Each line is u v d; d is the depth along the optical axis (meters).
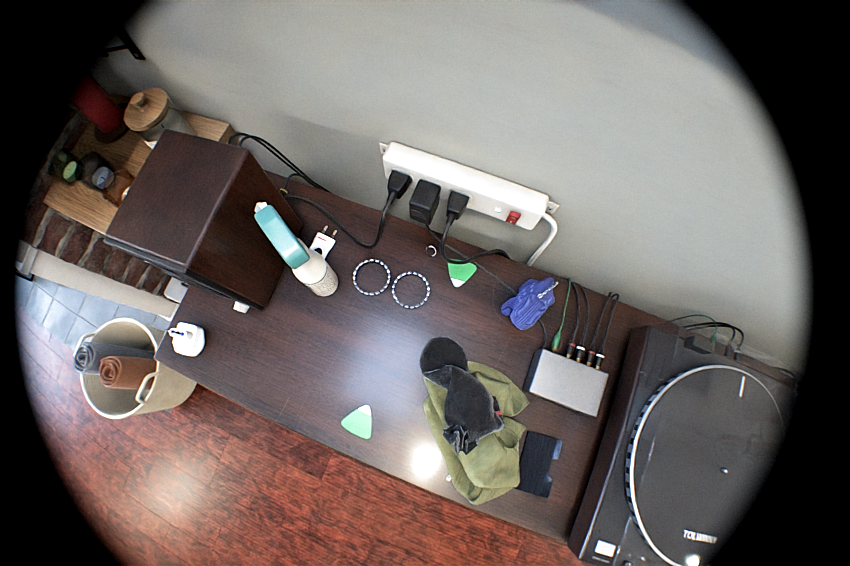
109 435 1.263
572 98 0.310
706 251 0.422
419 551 1.163
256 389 0.551
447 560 1.154
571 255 0.587
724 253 0.408
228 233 0.423
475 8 0.264
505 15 0.260
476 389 0.500
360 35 0.333
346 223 0.619
